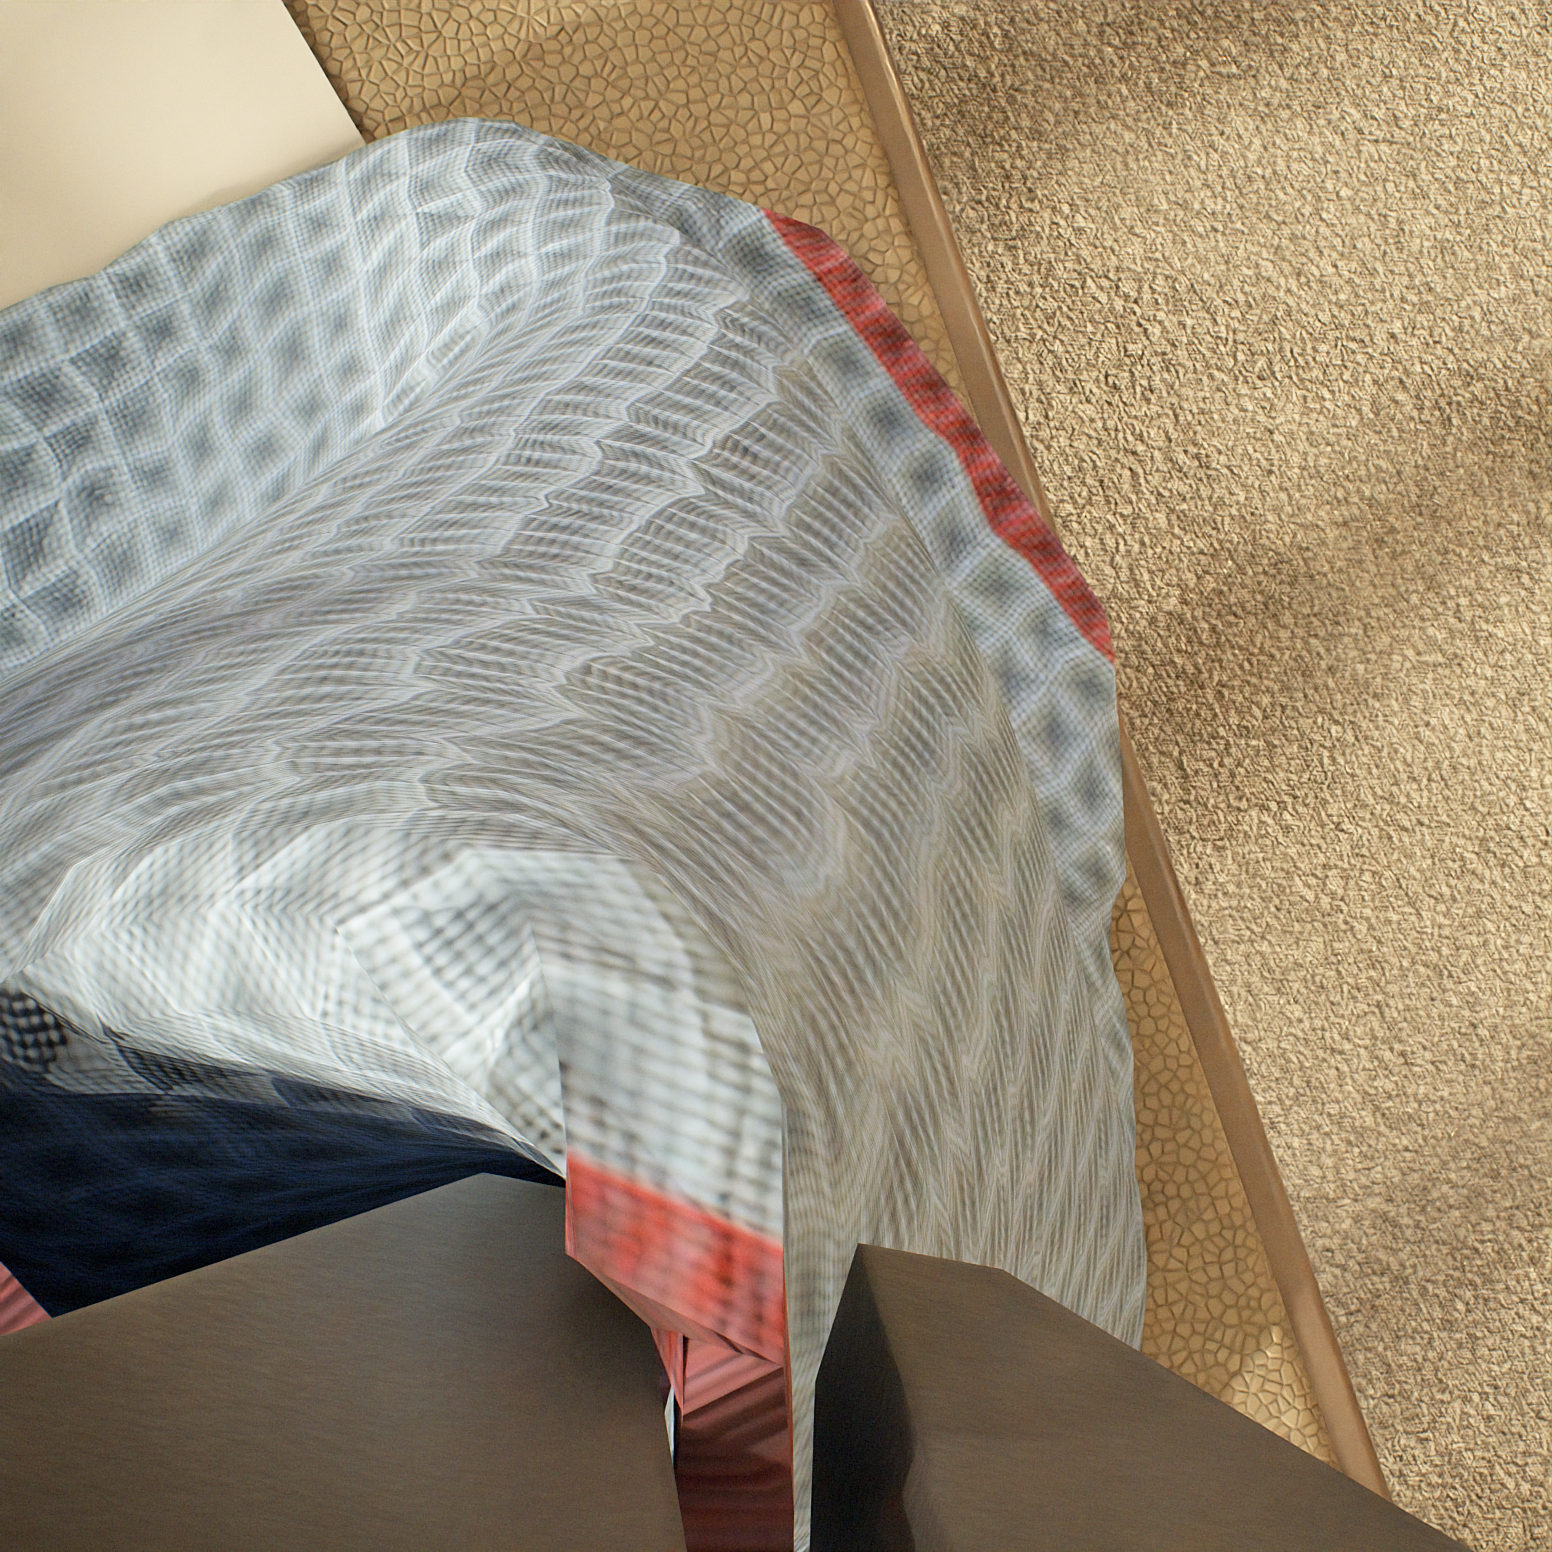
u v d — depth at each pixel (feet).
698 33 1.407
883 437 1.401
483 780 0.448
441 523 0.899
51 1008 0.469
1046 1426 0.346
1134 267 3.843
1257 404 3.863
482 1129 0.444
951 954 0.717
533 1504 0.303
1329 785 3.866
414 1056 0.399
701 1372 0.330
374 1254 0.348
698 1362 0.331
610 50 1.400
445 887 0.383
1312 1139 3.851
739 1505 0.334
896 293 1.419
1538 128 3.934
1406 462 3.892
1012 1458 0.337
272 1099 0.473
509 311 1.229
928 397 1.408
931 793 0.835
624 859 0.381
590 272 1.218
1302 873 3.858
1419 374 3.898
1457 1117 3.882
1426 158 3.909
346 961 0.396
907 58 3.804
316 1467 0.299
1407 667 3.886
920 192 1.428
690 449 1.020
